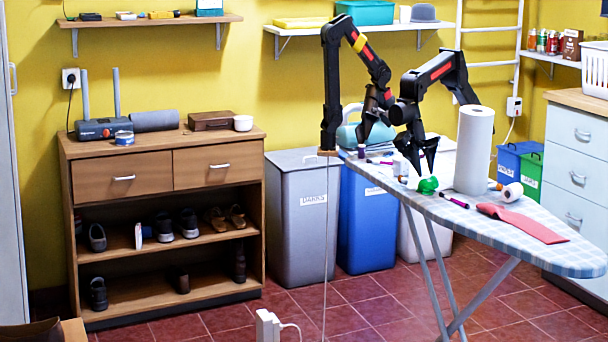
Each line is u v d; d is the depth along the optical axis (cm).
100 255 343.3
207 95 388.8
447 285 256.1
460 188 236.9
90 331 349.7
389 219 411.8
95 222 374.9
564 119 377.0
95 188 330.3
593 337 350.4
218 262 404.1
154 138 347.5
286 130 412.9
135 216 383.3
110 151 329.2
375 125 292.0
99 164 328.8
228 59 389.8
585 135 361.0
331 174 388.6
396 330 354.2
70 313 365.8
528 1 467.6
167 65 376.4
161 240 357.3
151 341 341.7
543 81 473.9
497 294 391.4
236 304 377.0
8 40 342.0
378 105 279.7
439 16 441.1
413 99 234.0
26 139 354.3
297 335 348.6
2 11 267.9
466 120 230.8
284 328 354.6
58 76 354.7
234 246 376.7
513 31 467.3
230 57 390.0
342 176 403.2
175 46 376.2
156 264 393.7
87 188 328.7
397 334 350.7
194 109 387.3
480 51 459.4
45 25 347.6
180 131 360.4
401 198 238.6
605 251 358.5
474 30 441.9
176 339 343.7
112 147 332.0
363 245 408.2
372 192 402.5
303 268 394.8
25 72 348.0
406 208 263.8
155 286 375.7
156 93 376.9
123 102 370.6
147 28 368.3
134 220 383.5
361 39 270.6
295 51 405.4
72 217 330.4
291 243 387.9
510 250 199.3
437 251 260.4
